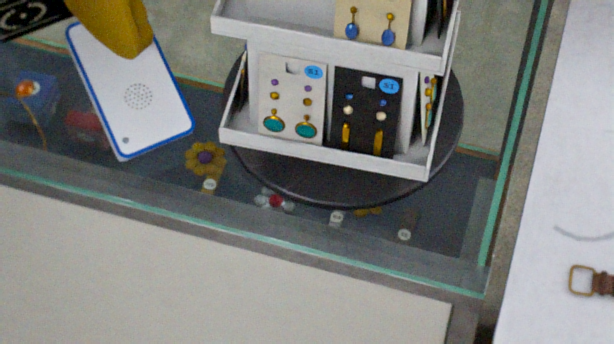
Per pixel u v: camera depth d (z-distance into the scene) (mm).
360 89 947
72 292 1184
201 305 1134
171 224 1027
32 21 1111
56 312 1229
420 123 1027
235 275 1073
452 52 1059
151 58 1050
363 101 955
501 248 2067
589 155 1071
